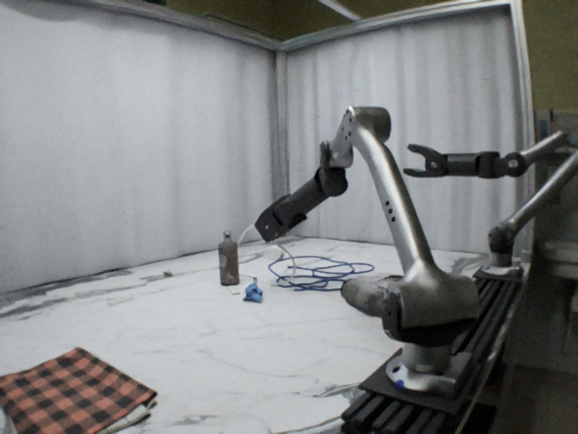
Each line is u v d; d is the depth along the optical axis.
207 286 1.049
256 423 0.434
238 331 0.732
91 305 0.867
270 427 0.426
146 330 0.728
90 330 0.710
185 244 1.507
